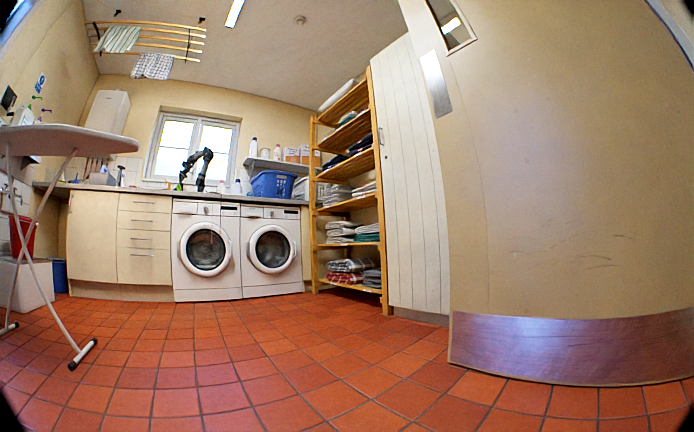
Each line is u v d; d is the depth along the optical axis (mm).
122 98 1284
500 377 485
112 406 196
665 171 144
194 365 590
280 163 2494
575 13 254
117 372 345
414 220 1192
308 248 2184
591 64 279
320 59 2102
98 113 1105
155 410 282
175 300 1337
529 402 319
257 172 2515
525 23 417
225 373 590
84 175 1133
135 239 1178
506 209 557
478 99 620
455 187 707
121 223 1134
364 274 1669
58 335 277
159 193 1349
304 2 1336
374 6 1420
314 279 2054
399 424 386
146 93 1652
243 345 857
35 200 523
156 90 1734
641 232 215
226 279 1643
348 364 737
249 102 2523
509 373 461
